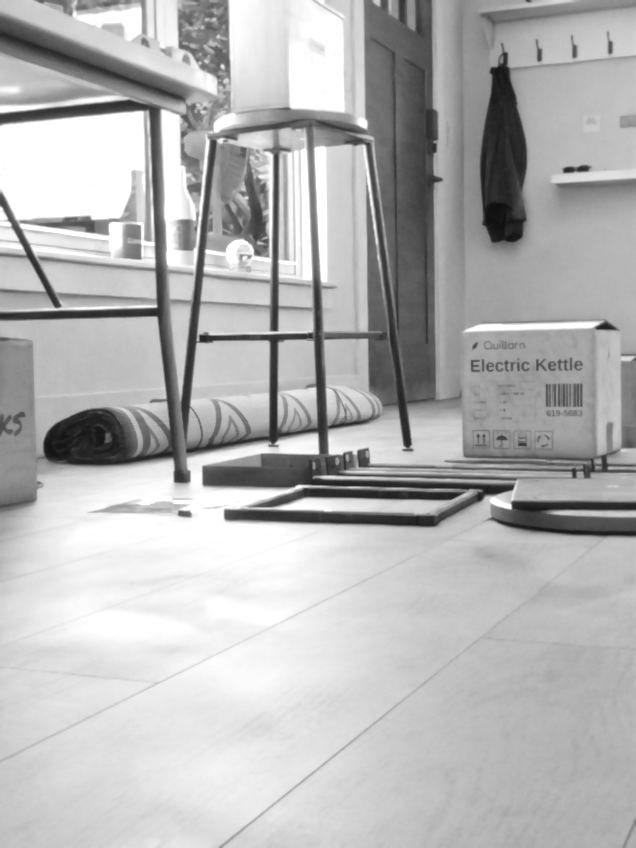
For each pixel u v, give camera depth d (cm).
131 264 321.4
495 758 74.1
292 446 313.0
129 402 324.1
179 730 80.5
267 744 77.4
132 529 171.6
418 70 545.2
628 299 580.9
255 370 395.9
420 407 503.4
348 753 75.4
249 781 70.8
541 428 246.2
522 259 598.5
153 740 78.5
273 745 77.1
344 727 80.6
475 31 600.5
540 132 591.7
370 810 66.1
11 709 85.8
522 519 166.3
